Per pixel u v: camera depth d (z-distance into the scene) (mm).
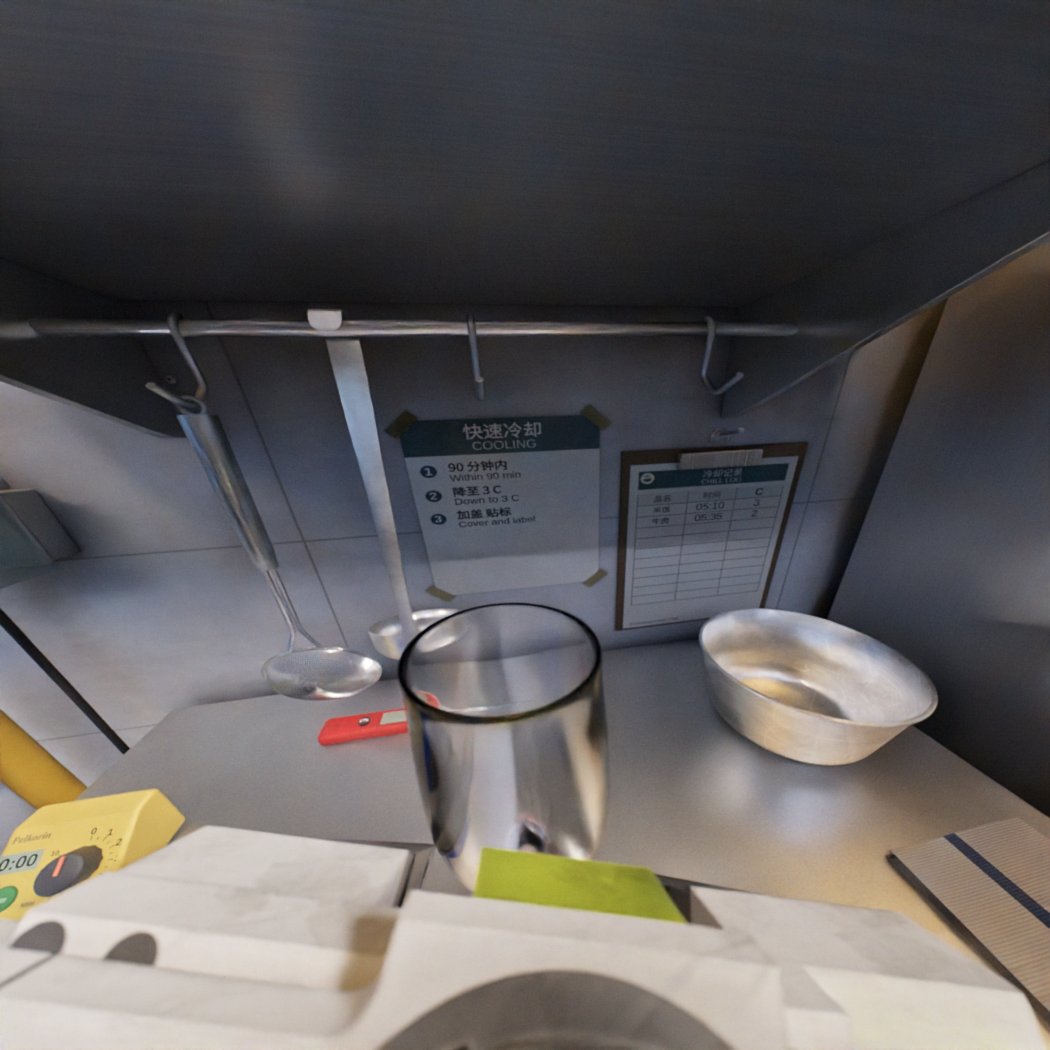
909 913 221
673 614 501
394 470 357
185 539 353
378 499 283
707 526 445
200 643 405
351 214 175
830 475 447
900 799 286
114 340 259
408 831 277
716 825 273
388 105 118
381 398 327
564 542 424
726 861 250
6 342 198
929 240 198
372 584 408
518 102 119
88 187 150
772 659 418
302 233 190
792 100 122
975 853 242
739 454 400
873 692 340
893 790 293
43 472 309
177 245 196
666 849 259
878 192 174
